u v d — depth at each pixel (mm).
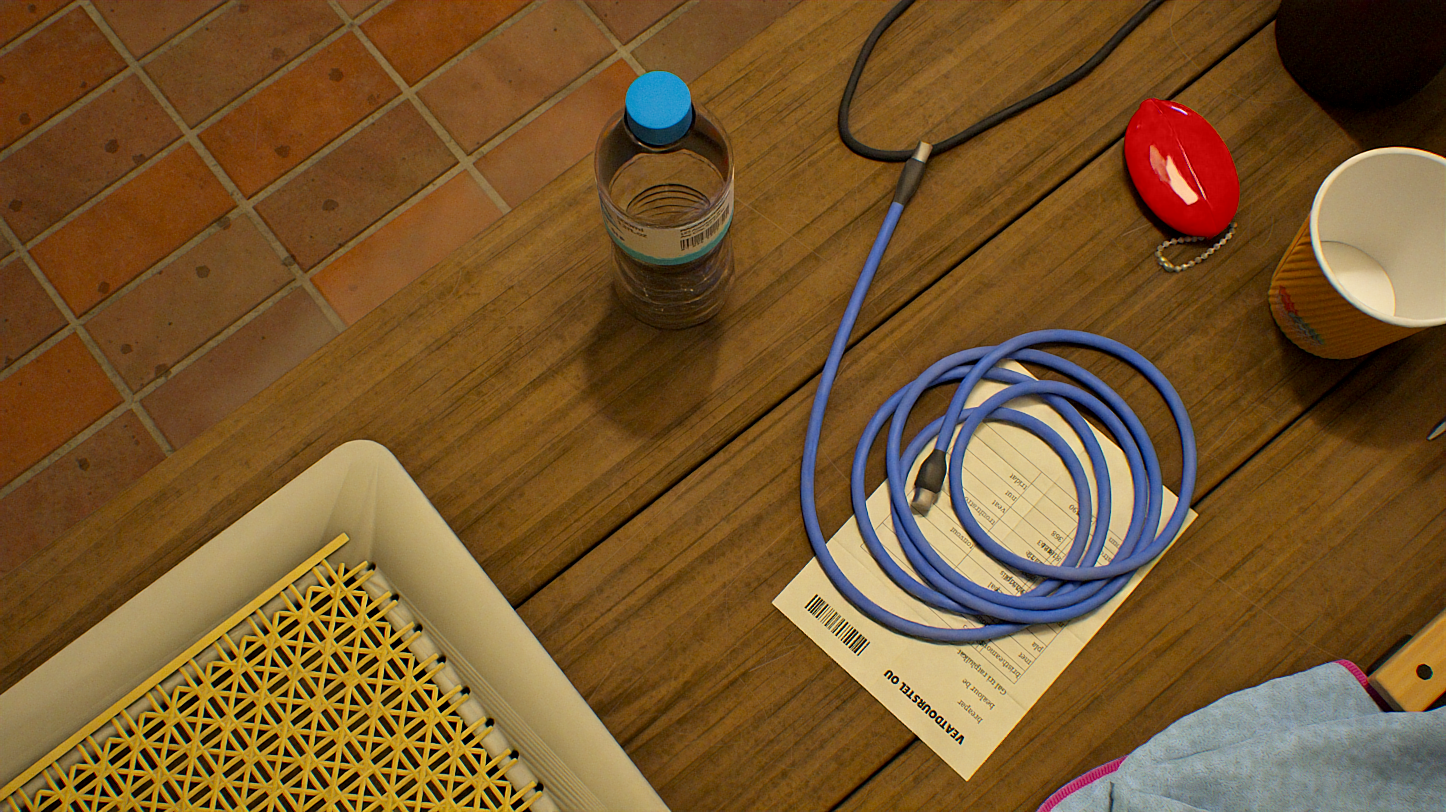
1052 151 839
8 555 1667
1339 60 810
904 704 759
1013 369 805
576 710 736
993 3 863
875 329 821
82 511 1681
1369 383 804
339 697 737
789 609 771
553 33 1837
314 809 745
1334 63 814
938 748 753
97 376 1722
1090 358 808
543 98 1814
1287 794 723
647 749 753
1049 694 760
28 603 772
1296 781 725
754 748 754
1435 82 851
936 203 831
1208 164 818
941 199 831
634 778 728
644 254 704
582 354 807
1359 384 804
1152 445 789
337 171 1789
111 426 1706
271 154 1794
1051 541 781
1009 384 803
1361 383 804
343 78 1821
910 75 851
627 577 776
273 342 1732
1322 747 729
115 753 729
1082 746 754
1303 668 764
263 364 1725
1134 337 811
